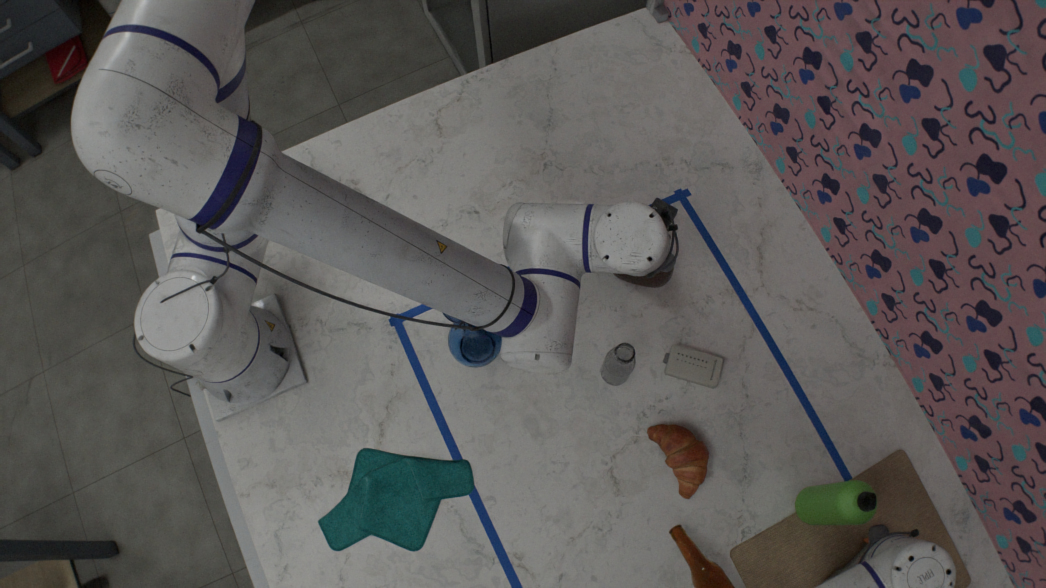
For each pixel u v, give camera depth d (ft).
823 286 4.303
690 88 4.840
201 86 1.803
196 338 3.244
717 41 4.533
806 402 4.049
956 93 2.748
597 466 3.957
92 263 7.019
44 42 6.273
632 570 3.749
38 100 7.056
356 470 3.969
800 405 4.045
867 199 3.732
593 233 2.967
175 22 1.723
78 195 7.328
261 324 3.929
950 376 3.603
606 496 3.897
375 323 4.285
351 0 8.161
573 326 2.976
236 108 2.348
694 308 4.273
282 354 4.165
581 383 4.128
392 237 2.300
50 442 6.333
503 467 3.967
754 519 3.824
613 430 4.027
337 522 3.835
